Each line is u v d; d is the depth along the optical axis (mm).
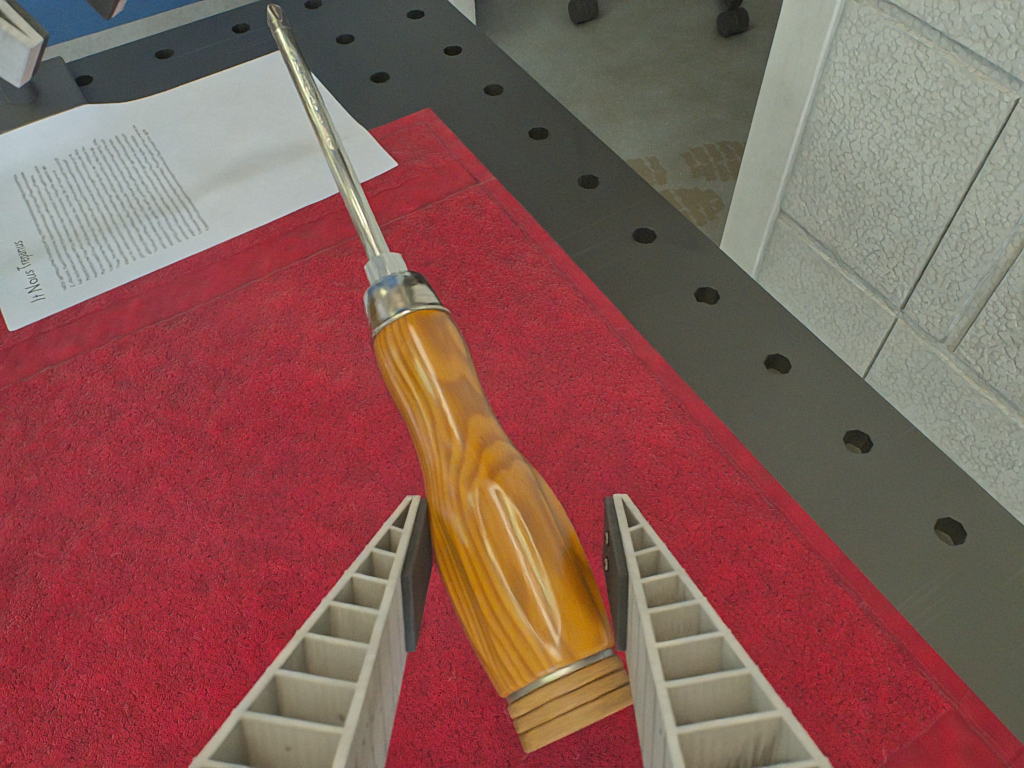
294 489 344
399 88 510
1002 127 571
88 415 367
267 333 393
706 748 118
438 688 296
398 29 547
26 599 318
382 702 139
